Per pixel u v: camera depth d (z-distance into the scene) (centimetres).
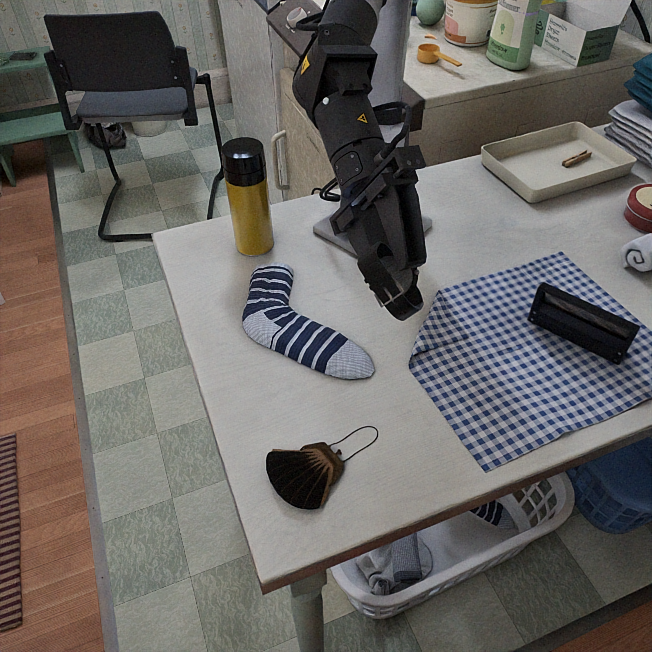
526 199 105.9
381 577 139.5
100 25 190.9
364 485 68.0
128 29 193.2
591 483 144.8
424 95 119.2
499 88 123.2
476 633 137.3
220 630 138.7
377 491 67.4
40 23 270.8
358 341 83.6
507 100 126.1
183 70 207.4
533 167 113.9
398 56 81.3
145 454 172.2
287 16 156.5
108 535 155.3
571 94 131.8
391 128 86.8
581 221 102.2
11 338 205.5
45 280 226.5
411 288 56.5
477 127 128.0
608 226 101.1
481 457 70.1
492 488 67.5
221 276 93.8
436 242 98.8
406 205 55.3
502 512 149.2
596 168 113.3
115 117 218.2
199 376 79.6
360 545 63.4
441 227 101.7
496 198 107.4
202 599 143.6
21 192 269.1
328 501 66.7
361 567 144.5
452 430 72.9
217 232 101.8
